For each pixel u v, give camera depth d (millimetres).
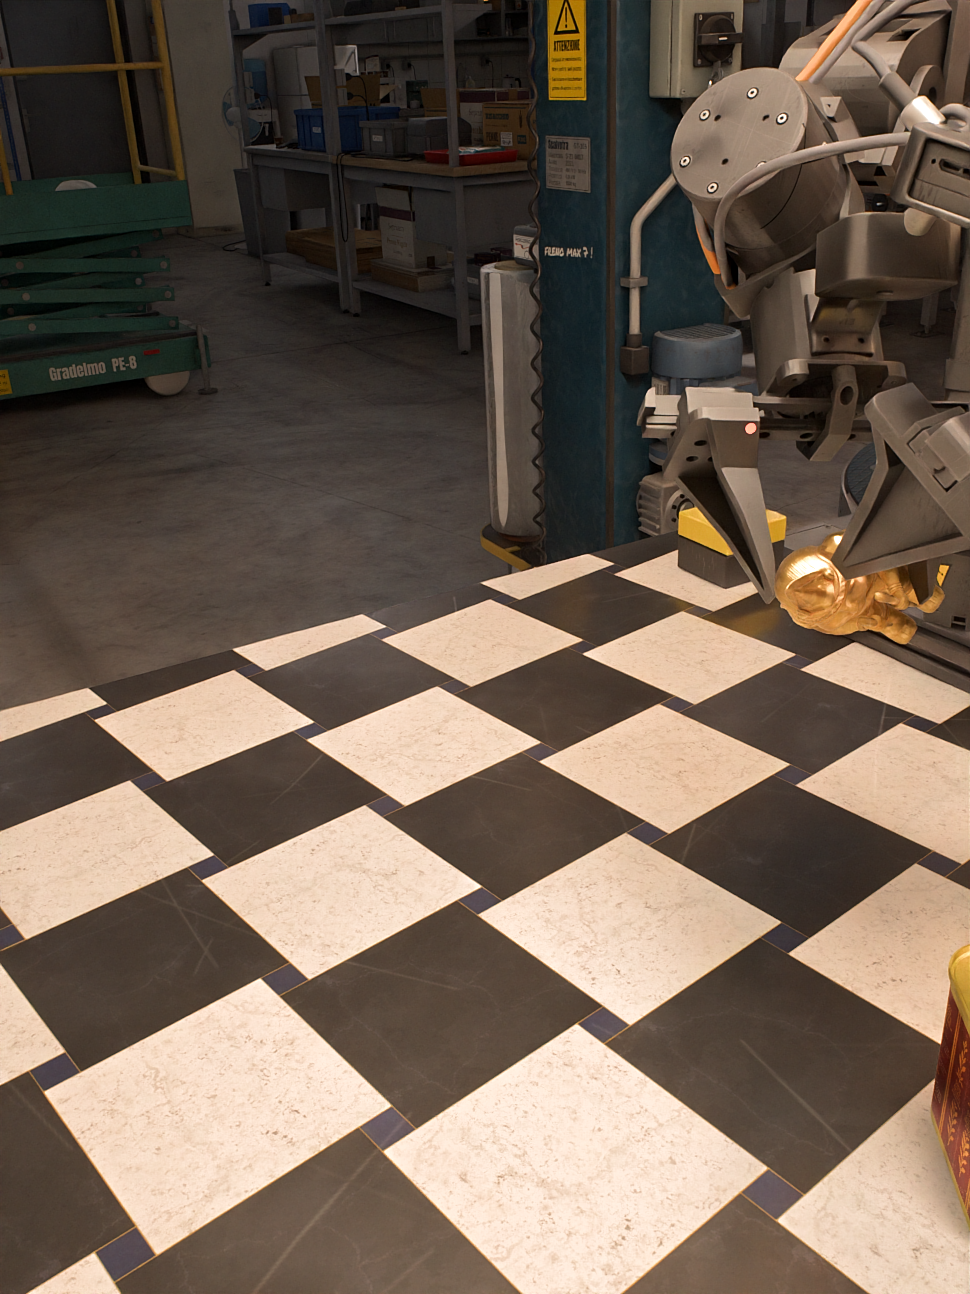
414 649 998
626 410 1939
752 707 886
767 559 529
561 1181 521
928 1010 603
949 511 397
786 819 757
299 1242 499
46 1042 609
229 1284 483
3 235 4936
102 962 662
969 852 718
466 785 808
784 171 509
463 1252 492
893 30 593
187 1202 519
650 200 1790
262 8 7194
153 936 680
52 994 641
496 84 12035
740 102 525
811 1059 577
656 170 1807
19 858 754
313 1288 480
